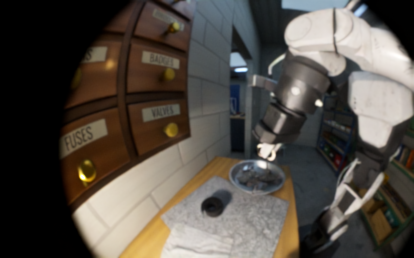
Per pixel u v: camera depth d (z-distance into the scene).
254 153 2.773
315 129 3.105
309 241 0.557
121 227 0.150
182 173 0.503
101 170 0.050
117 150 0.073
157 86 0.114
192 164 0.582
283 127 0.180
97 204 0.091
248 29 1.100
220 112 0.844
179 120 0.176
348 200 0.360
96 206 0.086
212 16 0.380
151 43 0.074
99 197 0.105
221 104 0.834
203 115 0.630
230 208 0.404
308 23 0.068
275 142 0.196
